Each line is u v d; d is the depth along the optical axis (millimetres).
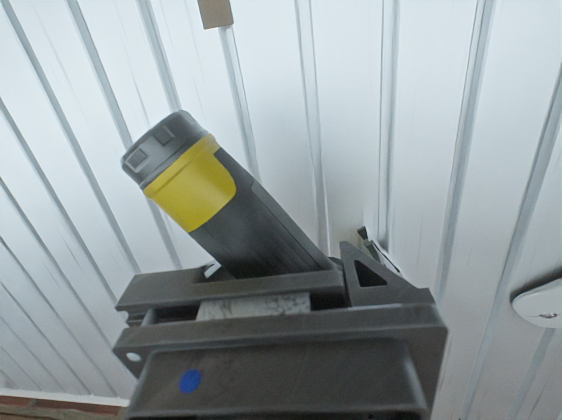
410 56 191
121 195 283
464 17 177
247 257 126
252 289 102
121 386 481
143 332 96
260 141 235
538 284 264
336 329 83
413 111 207
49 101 246
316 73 205
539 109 195
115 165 267
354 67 199
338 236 270
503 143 209
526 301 260
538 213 231
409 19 181
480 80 193
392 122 215
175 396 80
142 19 204
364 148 226
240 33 199
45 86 243
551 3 168
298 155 236
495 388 344
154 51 215
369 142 223
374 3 180
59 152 269
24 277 372
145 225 298
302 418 74
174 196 116
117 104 250
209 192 117
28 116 255
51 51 224
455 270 270
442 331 80
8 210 316
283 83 211
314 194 253
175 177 113
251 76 212
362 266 138
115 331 403
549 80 186
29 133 264
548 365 313
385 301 116
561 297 244
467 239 252
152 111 236
